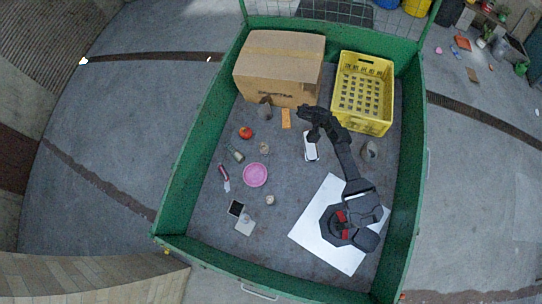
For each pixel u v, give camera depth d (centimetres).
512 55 140.3
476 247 108.9
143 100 216.9
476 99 149.3
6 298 18.9
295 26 104.1
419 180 67.9
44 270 47.3
